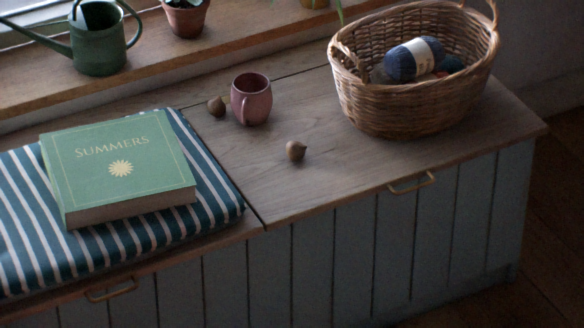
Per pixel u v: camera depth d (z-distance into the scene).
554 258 3.133
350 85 2.710
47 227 2.498
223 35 2.971
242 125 2.810
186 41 2.955
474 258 2.954
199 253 2.523
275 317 2.755
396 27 2.900
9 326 2.435
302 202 2.613
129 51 2.929
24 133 2.803
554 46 3.446
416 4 2.890
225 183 2.592
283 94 2.893
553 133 3.504
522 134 2.768
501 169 2.832
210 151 2.747
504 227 2.942
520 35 3.366
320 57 3.000
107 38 2.808
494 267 3.003
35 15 2.968
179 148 2.599
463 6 2.877
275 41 3.014
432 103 2.700
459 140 2.756
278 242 2.640
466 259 2.942
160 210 2.528
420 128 2.738
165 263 2.496
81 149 2.595
